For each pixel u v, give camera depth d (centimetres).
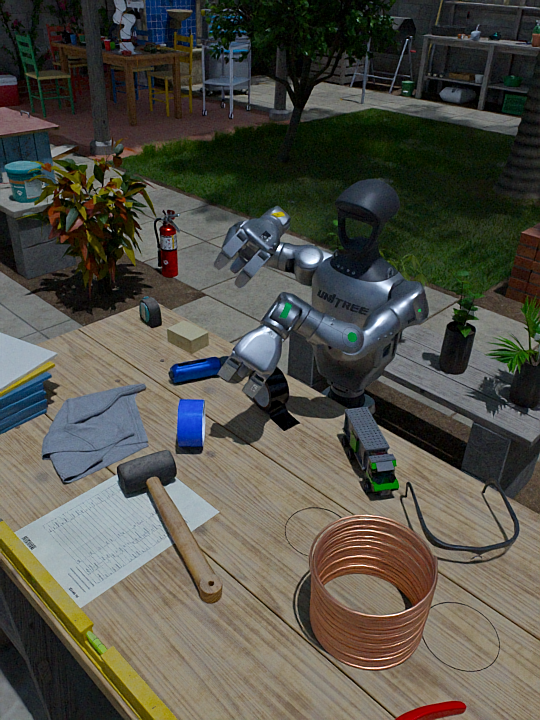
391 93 986.9
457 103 929.5
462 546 103.2
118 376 149.4
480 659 91.2
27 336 329.8
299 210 508.1
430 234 472.8
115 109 816.5
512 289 382.7
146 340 163.7
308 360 258.4
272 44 536.1
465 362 227.0
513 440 203.1
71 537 107.8
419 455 128.8
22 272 389.2
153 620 94.9
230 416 137.7
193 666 88.9
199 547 103.8
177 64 749.0
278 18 571.1
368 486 117.8
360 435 121.5
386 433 134.5
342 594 99.8
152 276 396.4
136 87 865.1
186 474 121.8
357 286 137.8
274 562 104.7
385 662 88.5
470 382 225.7
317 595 88.7
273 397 134.8
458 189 570.7
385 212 129.3
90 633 87.8
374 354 142.9
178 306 363.5
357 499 117.6
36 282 383.9
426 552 91.5
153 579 101.1
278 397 135.6
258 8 562.7
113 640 91.9
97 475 120.8
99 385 146.0
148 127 737.1
